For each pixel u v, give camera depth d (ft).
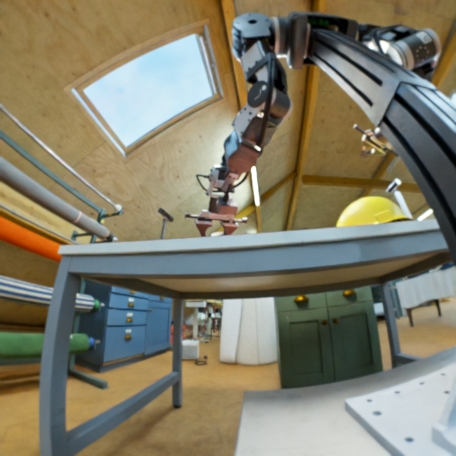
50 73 2.205
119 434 1.488
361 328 3.111
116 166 4.744
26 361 2.061
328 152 10.440
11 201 2.891
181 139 5.550
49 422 0.622
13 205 2.943
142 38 2.823
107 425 1.054
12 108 2.084
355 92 0.653
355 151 9.847
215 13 3.138
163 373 4.170
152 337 5.800
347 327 3.190
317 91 7.147
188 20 3.002
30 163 3.012
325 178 11.519
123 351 4.267
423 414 0.239
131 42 2.762
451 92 4.767
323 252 1.000
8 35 1.235
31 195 2.292
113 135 4.188
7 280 1.738
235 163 1.257
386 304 2.798
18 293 1.842
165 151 5.497
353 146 9.554
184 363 5.289
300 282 2.626
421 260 1.995
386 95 0.475
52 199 2.664
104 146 4.116
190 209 8.361
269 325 5.774
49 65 2.092
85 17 1.880
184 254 1.102
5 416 0.938
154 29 2.803
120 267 1.112
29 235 2.180
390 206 1.351
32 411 1.284
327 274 2.134
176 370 2.767
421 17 2.981
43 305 2.266
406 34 0.575
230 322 5.936
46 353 0.859
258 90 0.956
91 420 1.005
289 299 3.674
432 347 3.277
